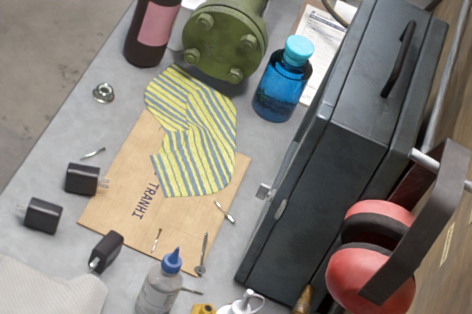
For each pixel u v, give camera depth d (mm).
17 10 3259
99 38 3301
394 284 1017
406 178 1107
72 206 1762
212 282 1759
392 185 1537
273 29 2224
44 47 3198
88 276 1624
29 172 1777
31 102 3044
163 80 2016
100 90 1942
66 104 1900
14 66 3109
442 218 973
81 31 3294
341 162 1531
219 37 1960
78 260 1698
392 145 1500
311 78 2160
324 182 1565
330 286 1066
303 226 1637
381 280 1018
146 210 1802
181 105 1990
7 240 1678
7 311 1582
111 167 1836
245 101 2059
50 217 1680
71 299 1593
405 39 1584
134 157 1868
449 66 1485
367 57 1604
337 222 1612
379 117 1526
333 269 1057
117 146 1877
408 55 1641
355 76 1566
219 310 1590
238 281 1778
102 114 1913
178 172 1874
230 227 1846
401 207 1110
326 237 1640
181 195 1847
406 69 1617
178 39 2061
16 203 1728
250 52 1964
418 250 987
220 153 1939
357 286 1044
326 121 1489
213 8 1930
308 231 1641
